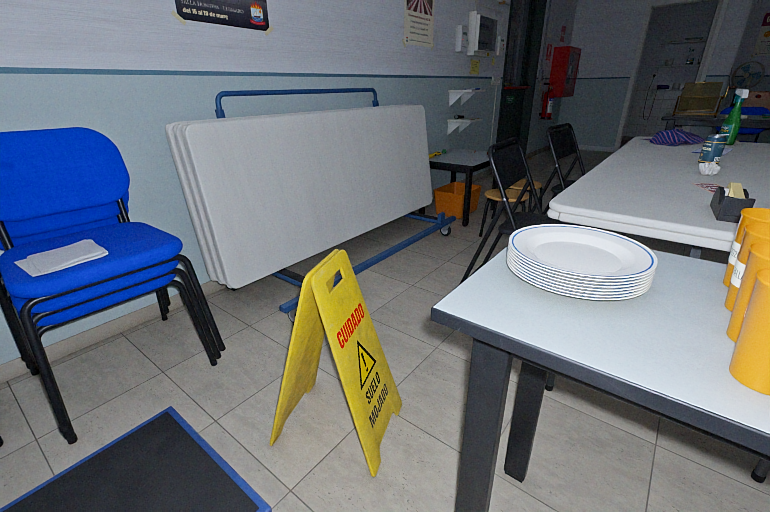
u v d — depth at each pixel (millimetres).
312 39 2219
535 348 480
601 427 1249
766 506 1011
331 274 1021
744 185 1202
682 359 454
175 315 1898
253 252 1826
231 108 1936
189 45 1713
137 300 1802
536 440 1207
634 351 468
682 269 671
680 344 479
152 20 1580
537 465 1128
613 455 1155
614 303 570
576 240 686
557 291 563
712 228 855
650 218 923
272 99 2108
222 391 1419
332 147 2148
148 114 1651
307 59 2226
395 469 1122
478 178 4508
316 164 2071
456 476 1100
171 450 998
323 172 2116
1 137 1162
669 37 6552
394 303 1976
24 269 1052
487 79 4090
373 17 2558
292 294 2076
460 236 2836
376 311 1909
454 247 2646
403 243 2360
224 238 1705
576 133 6418
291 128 1921
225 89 1888
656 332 503
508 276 655
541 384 924
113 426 1278
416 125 2756
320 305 954
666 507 1012
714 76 5162
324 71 2344
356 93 2604
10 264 1092
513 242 647
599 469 1114
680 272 660
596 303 571
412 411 1321
